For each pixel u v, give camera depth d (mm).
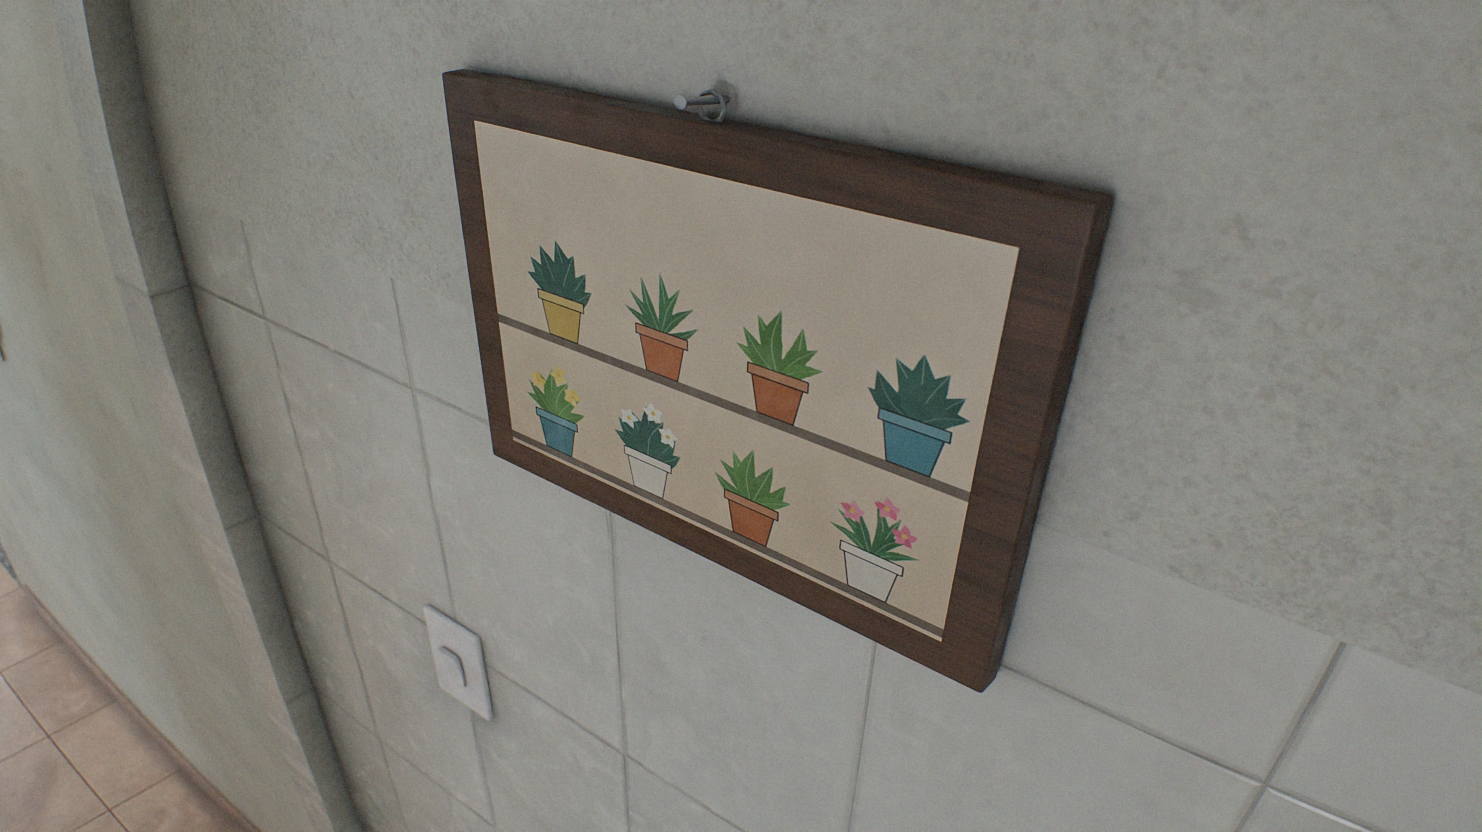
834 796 658
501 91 527
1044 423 415
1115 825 515
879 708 590
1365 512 367
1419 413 339
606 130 493
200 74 758
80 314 1203
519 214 562
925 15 388
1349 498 368
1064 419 429
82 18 769
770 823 723
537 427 646
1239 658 427
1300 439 371
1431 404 335
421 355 733
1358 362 346
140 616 1731
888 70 408
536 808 979
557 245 554
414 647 987
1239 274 359
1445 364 327
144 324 951
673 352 534
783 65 437
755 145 442
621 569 696
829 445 493
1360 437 356
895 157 410
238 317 902
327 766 1321
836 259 441
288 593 1151
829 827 678
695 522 588
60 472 1655
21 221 1222
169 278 920
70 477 1618
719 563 591
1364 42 299
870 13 401
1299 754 428
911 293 425
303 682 1235
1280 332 359
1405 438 346
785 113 447
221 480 1044
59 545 1962
